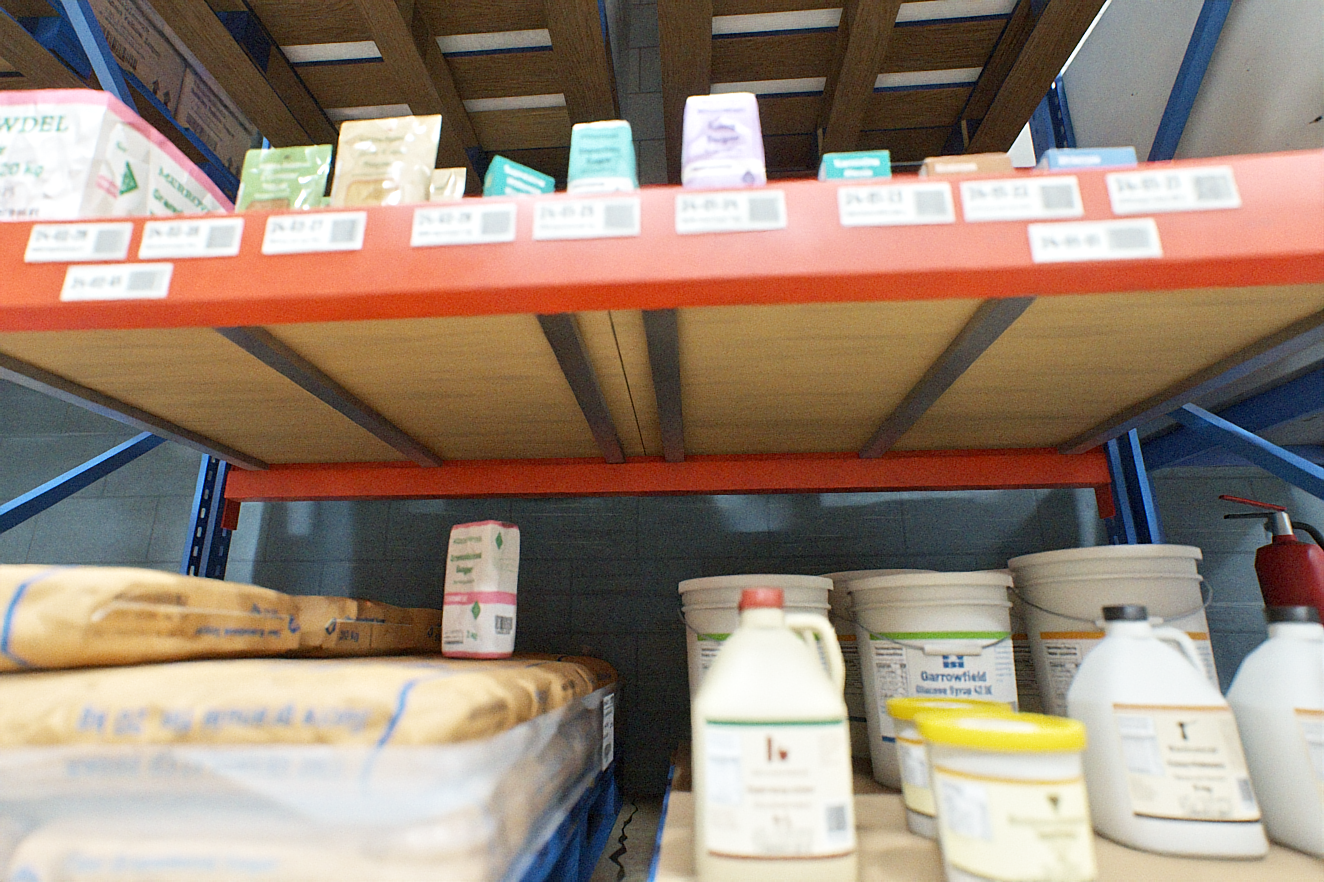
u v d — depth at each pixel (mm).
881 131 1915
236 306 756
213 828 547
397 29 1452
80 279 759
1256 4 1282
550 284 714
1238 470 1813
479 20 1572
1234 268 683
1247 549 1756
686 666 1782
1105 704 803
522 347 1089
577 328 1009
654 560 1867
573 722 1181
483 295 734
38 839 542
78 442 2107
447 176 1054
